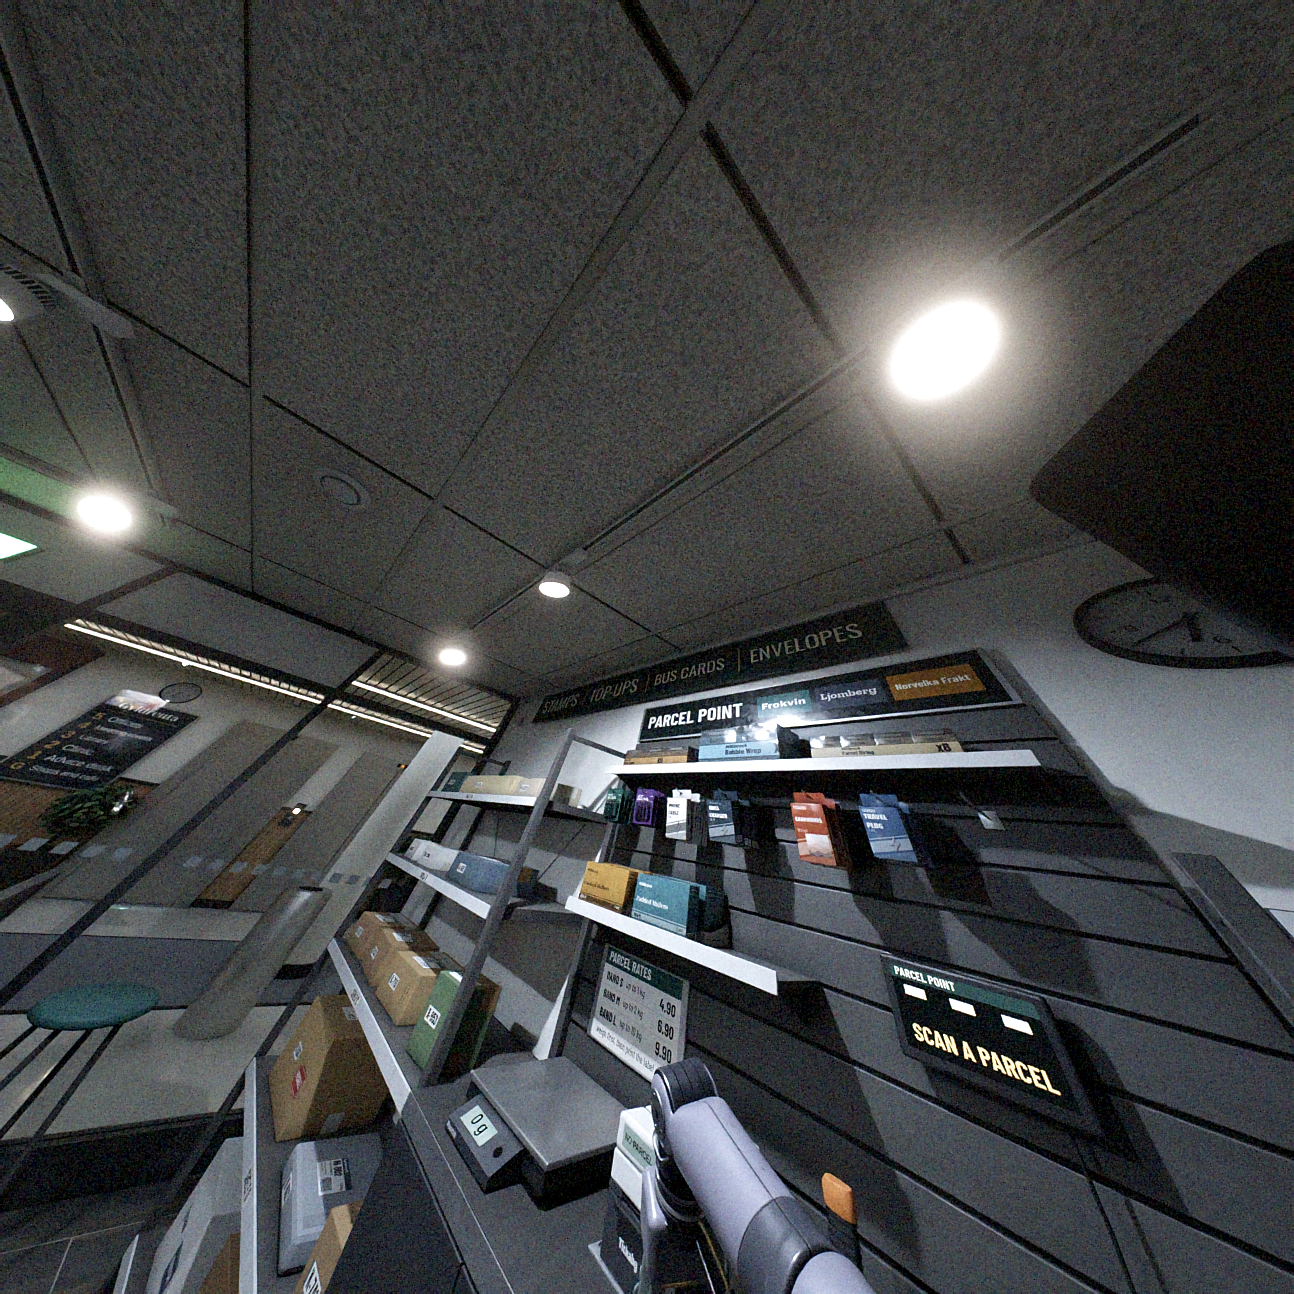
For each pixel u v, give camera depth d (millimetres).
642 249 682
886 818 708
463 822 2229
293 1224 763
